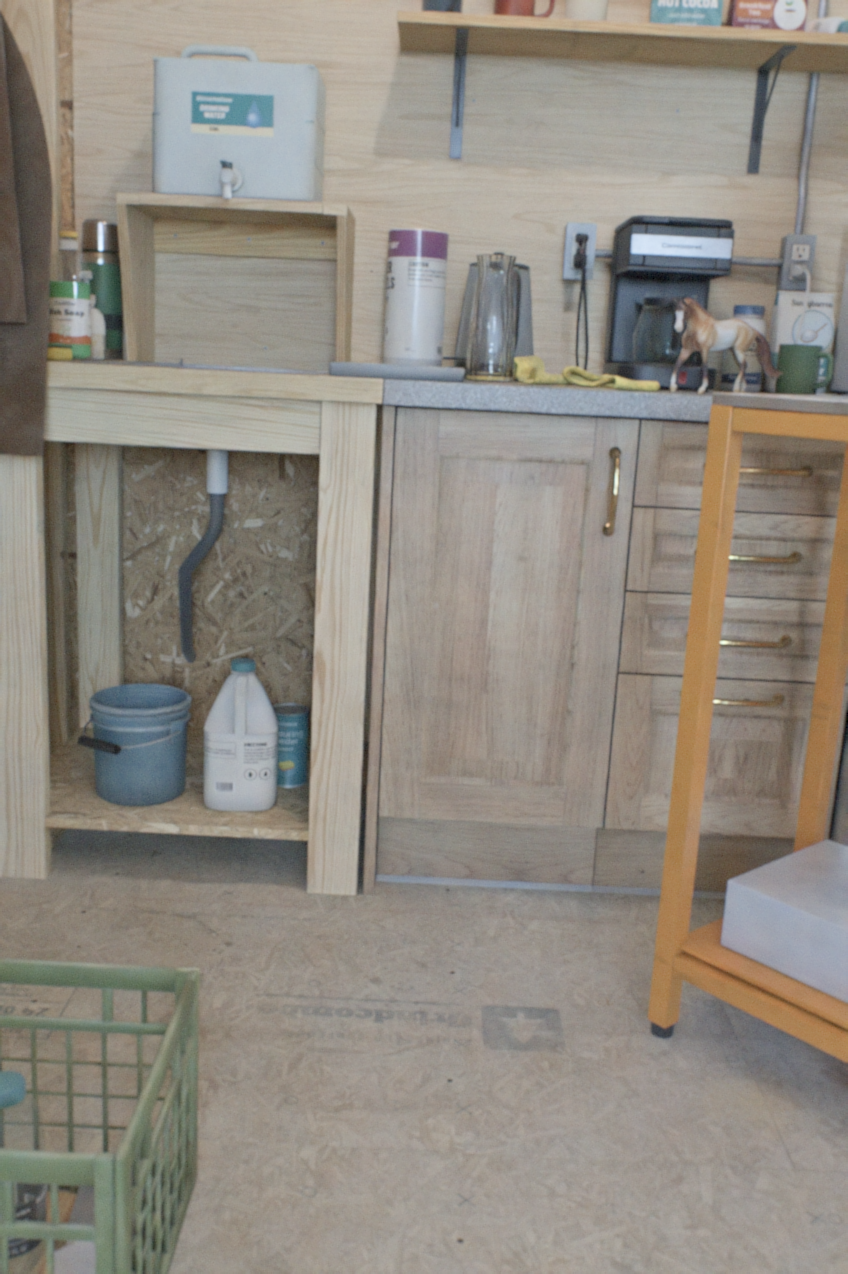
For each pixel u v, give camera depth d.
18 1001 1.759
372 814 2.128
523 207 2.442
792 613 2.035
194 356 2.517
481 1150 1.481
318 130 2.255
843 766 2.086
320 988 1.839
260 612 2.656
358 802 2.120
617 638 2.049
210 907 2.086
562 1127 1.533
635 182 2.428
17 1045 1.650
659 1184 1.435
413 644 2.055
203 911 2.069
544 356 2.509
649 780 2.115
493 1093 1.597
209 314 2.497
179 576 2.363
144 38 2.377
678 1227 1.365
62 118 2.426
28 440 1.906
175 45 2.380
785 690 2.067
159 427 1.973
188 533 2.617
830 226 2.443
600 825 2.127
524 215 2.445
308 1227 1.335
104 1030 1.339
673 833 1.680
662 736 2.094
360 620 2.044
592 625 2.044
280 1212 1.356
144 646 2.677
